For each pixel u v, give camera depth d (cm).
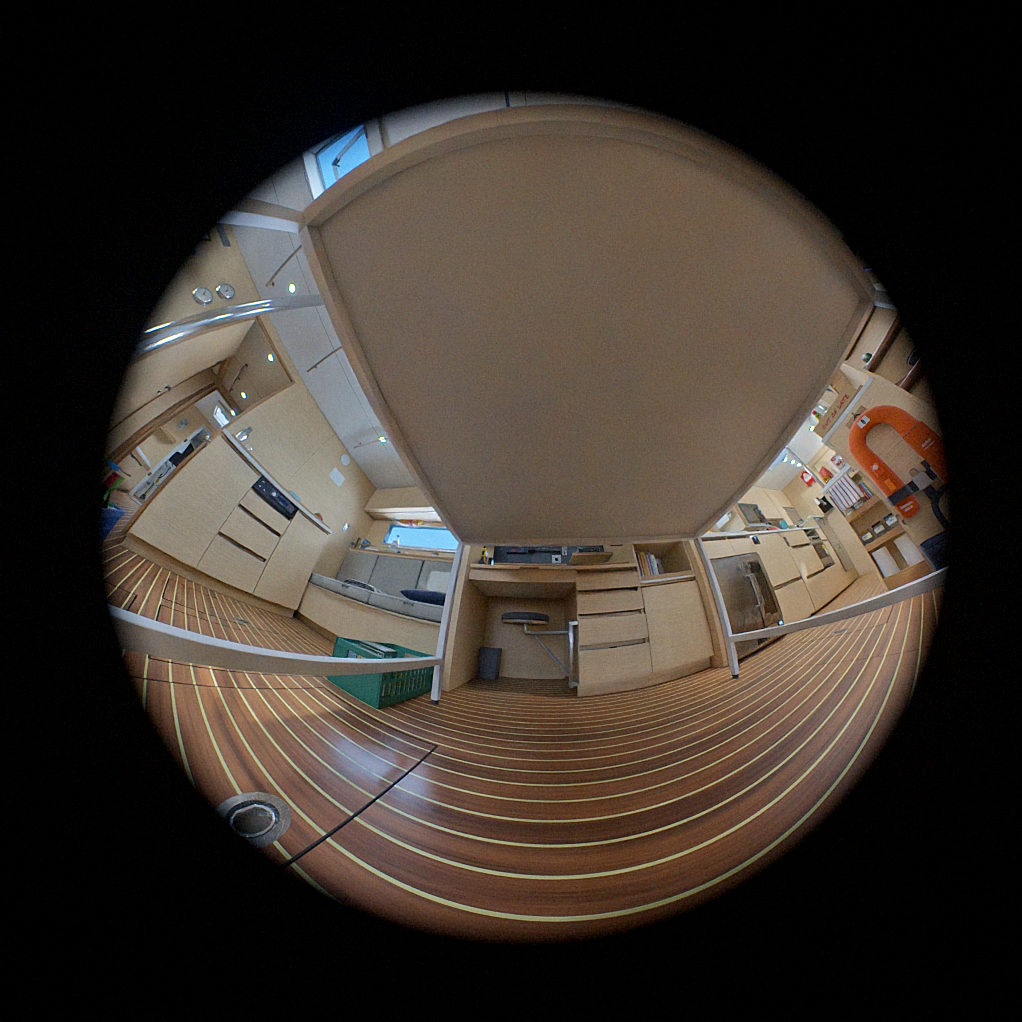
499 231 11.0
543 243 12.8
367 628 85.1
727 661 57.6
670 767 13.5
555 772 19.9
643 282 15.7
